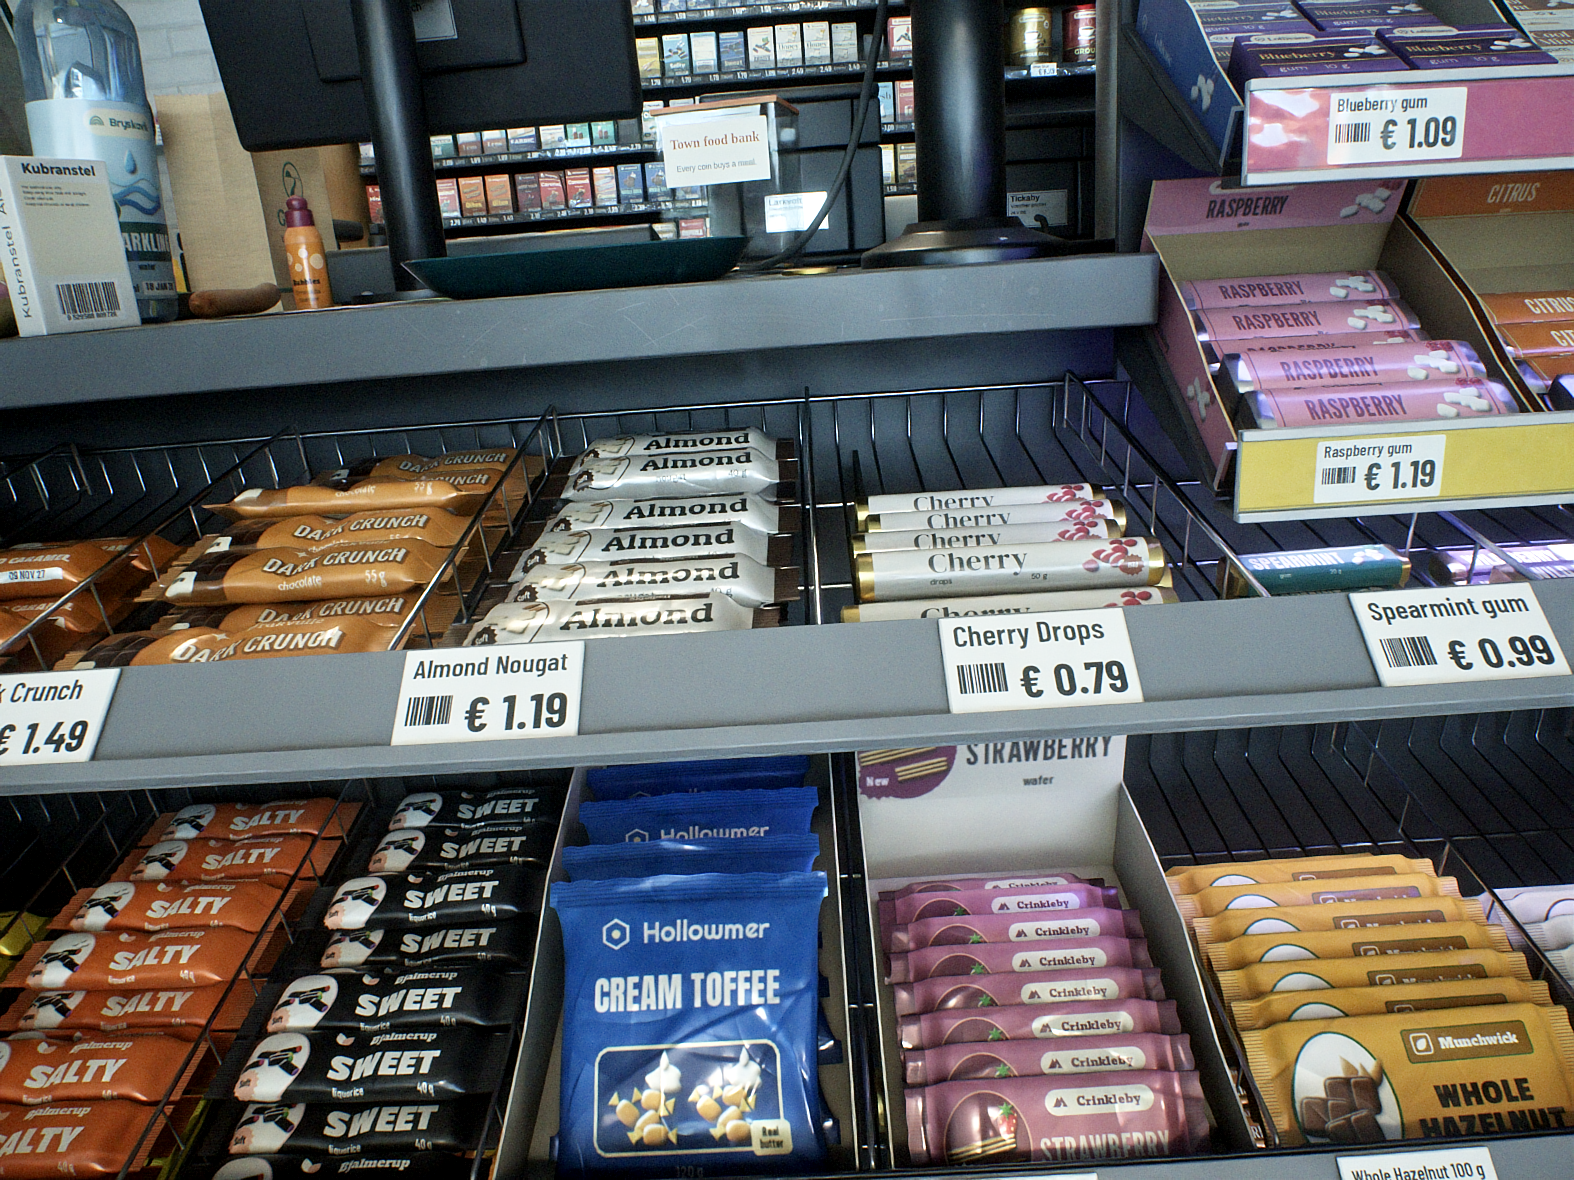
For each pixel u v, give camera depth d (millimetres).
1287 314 483
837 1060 529
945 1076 486
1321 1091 467
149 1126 477
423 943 612
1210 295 498
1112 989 519
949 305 475
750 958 497
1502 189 495
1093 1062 483
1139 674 342
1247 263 523
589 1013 490
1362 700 325
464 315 479
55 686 362
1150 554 425
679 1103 469
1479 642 338
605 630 395
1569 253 521
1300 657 342
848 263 890
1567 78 369
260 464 686
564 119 913
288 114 907
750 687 348
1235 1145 463
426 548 498
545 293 511
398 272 842
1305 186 493
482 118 911
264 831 713
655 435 590
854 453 672
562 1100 480
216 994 583
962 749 605
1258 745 738
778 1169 463
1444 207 502
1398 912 544
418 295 812
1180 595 705
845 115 837
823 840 685
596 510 496
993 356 660
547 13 869
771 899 515
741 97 833
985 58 527
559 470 583
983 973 537
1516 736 733
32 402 493
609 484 544
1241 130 394
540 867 673
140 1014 572
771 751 334
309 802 733
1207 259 521
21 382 490
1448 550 494
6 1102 511
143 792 760
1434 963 511
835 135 841
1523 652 335
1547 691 323
